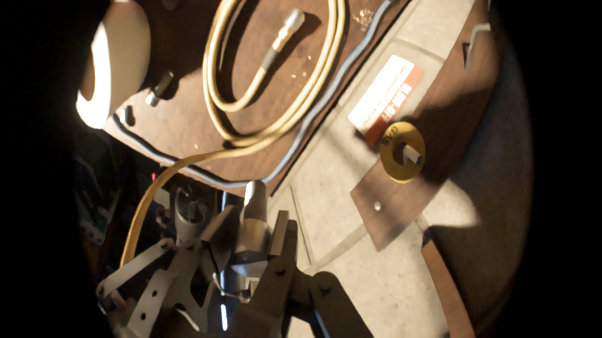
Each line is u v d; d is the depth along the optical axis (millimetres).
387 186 168
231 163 303
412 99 178
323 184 292
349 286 184
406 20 202
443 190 119
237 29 164
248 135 280
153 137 187
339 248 225
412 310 103
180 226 362
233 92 221
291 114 272
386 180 171
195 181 463
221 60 182
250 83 224
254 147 289
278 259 54
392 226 149
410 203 138
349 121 279
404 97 187
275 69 224
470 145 93
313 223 283
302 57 225
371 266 170
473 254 65
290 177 395
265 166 342
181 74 162
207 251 57
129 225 1128
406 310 109
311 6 174
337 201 253
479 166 80
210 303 518
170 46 126
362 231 203
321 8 180
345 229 224
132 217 1095
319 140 344
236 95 226
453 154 103
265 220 98
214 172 299
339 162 274
